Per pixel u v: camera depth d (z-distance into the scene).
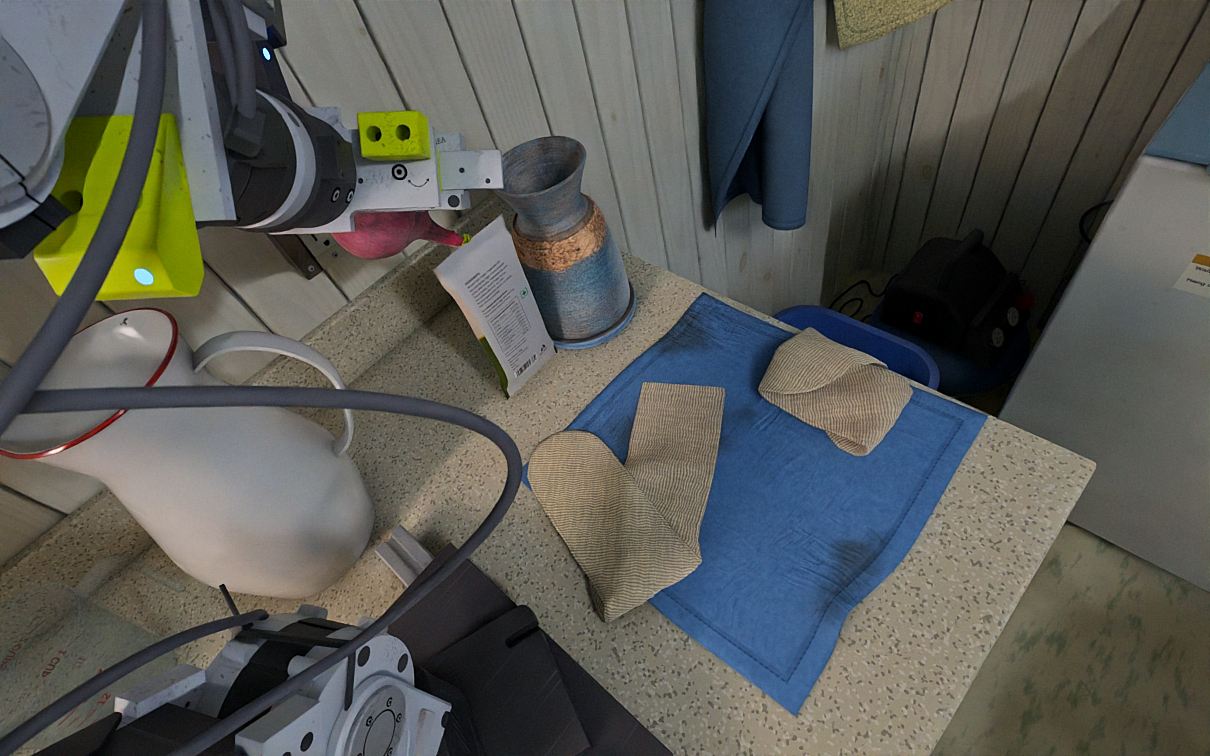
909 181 1.517
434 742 0.315
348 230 0.311
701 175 1.017
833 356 0.516
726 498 0.486
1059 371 0.986
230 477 0.414
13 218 0.141
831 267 1.650
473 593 0.451
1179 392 0.869
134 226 0.172
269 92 0.249
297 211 0.259
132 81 0.179
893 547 0.431
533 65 0.688
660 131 0.891
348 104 0.563
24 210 0.143
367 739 0.257
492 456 0.572
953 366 1.354
